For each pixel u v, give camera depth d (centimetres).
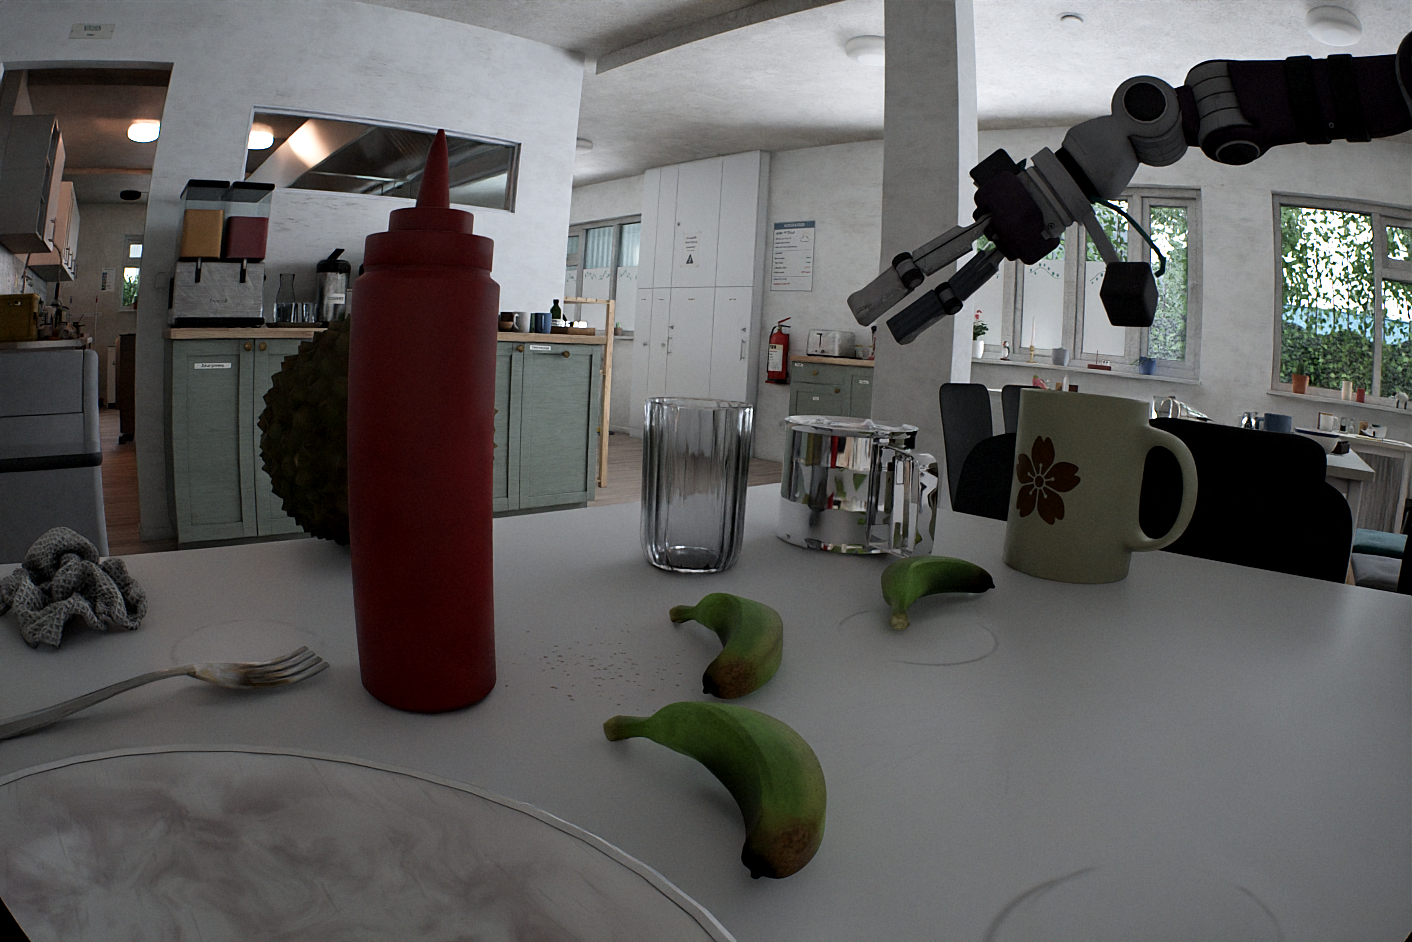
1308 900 13.1
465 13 326.1
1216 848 17.1
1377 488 301.7
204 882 12.9
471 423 25.5
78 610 23.7
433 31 327.8
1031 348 469.4
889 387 285.3
